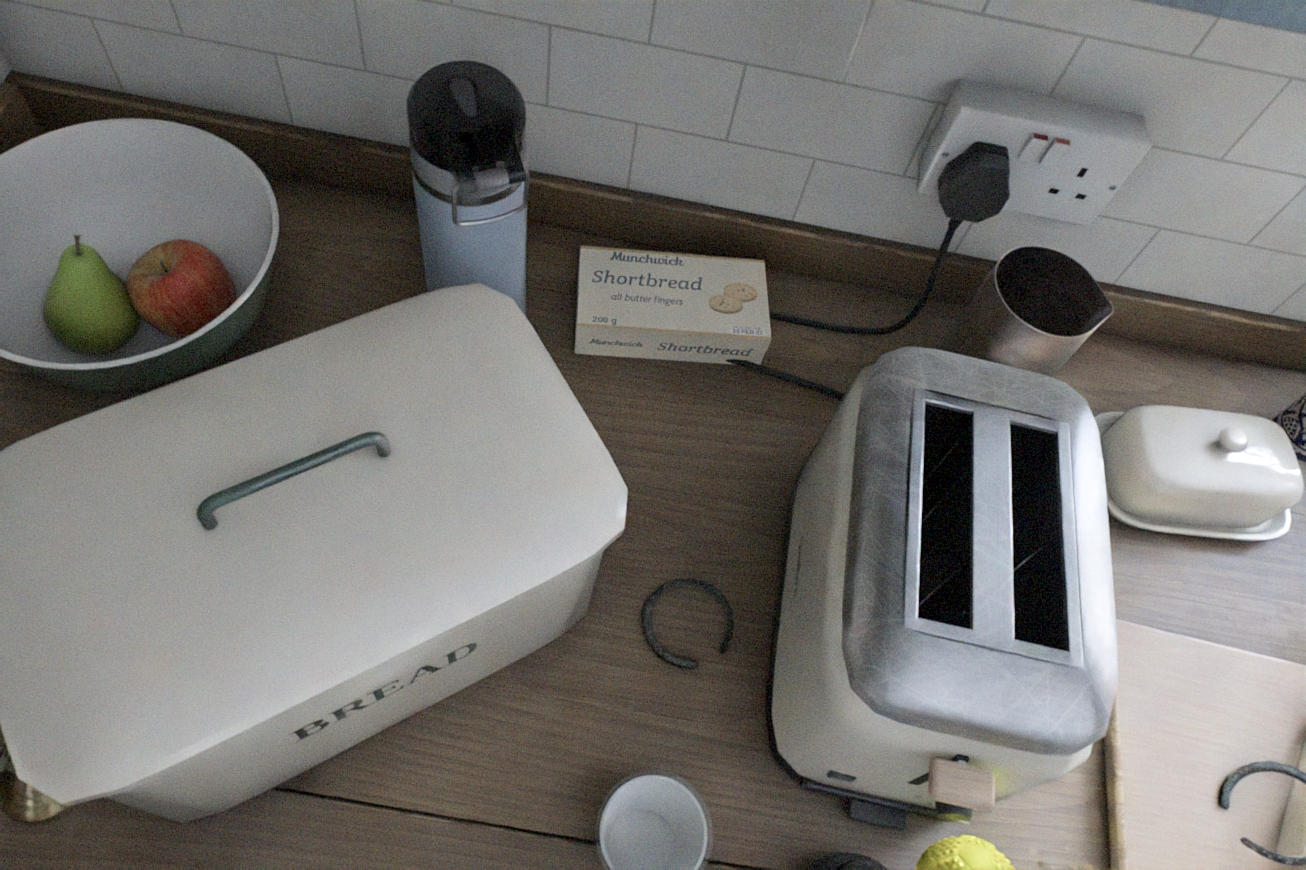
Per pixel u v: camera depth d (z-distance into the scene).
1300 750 0.692
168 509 0.503
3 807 0.577
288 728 0.521
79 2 0.741
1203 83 0.669
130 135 0.755
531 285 0.841
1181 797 0.663
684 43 0.700
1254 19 0.301
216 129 0.826
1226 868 0.642
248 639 0.474
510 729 0.646
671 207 0.836
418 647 0.504
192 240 0.795
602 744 0.648
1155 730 0.686
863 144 0.758
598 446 0.571
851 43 0.681
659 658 0.684
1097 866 0.649
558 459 0.550
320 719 0.536
